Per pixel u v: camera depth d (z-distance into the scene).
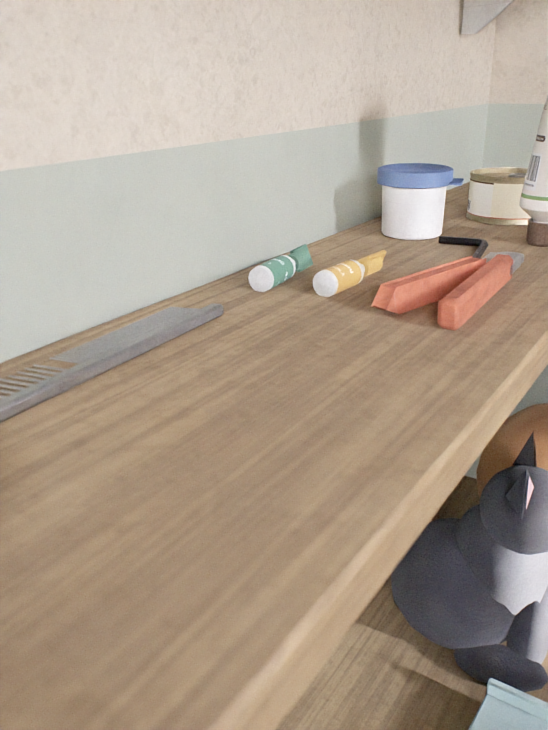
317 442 0.247
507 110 0.829
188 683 0.151
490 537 0.625
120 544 0.195
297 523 0.203
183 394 0.285
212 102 0.418
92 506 0.212
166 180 0.398
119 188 0.369
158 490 0.220
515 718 0.578
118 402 0.279
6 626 0.167
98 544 0.195
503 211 0.580
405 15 0.610
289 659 0.161
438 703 0.636
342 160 0.565
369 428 0.256
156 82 0.377
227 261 0.461
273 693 0.157
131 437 0.252
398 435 0.251
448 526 0.668
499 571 0.621
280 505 0.212
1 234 0.315
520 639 0.637
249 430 0.256
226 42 0.419
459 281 0.407
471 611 0.633
